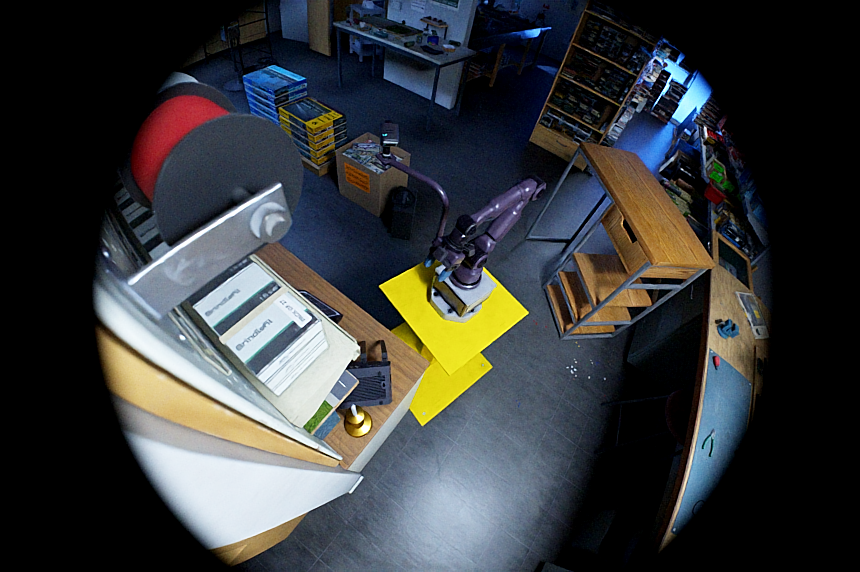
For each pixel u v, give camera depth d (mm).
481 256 1047
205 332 391
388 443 1658
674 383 1964
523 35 4186
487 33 3436
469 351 1223
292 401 366
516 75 5119
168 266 130
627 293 1948
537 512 1574
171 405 117
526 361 2079
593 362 2164
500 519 1531
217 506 168
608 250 2876
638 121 5122
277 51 4263
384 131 957
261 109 2584
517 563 1417
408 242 2486
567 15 5503
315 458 426
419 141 3327
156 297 133
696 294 1713
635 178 1813
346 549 1344
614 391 2062
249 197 167
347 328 1120
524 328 2223
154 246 353
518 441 1779
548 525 1542
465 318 1254
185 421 131
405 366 1080
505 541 1472
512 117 4077
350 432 921
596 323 2041
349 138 3151
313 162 2644
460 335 1256
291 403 365
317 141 2440
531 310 2323
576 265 2033
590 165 1864
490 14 4421
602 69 2960
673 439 1775
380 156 1102
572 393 2005
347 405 950
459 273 1137
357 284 2185
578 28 2637
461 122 3733
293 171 198
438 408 1798
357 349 435
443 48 3002
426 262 947
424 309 1294
